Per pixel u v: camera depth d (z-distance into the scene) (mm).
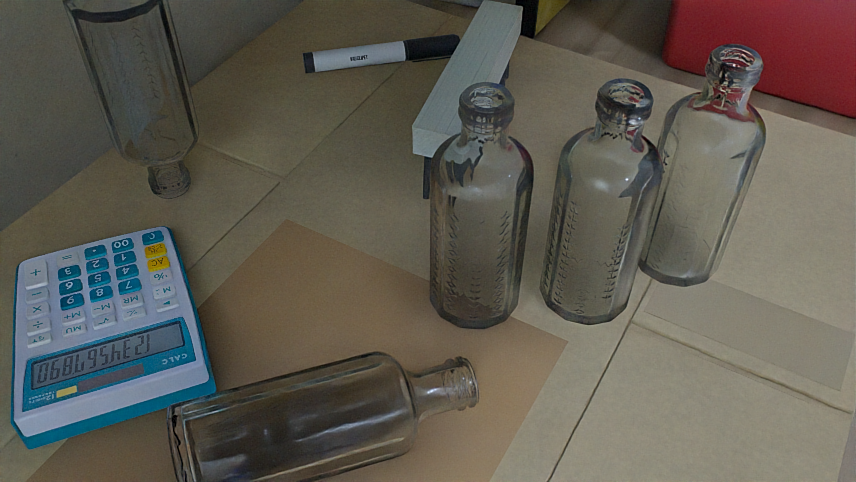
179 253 553
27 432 454
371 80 710
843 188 620
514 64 728
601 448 470
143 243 557
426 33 761
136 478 455
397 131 663
